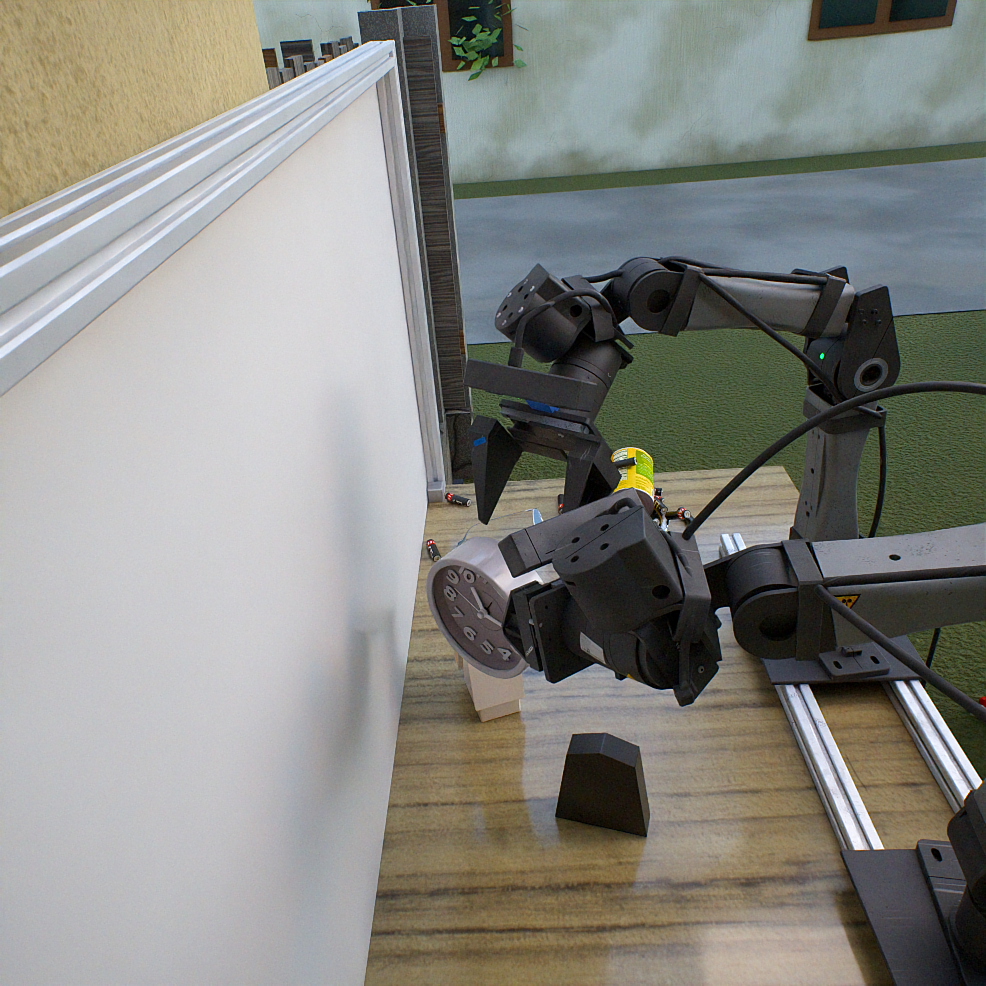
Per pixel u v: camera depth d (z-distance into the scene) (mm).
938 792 913
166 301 419
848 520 969
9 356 238
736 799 920
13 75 409
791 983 755
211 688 448
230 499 492
